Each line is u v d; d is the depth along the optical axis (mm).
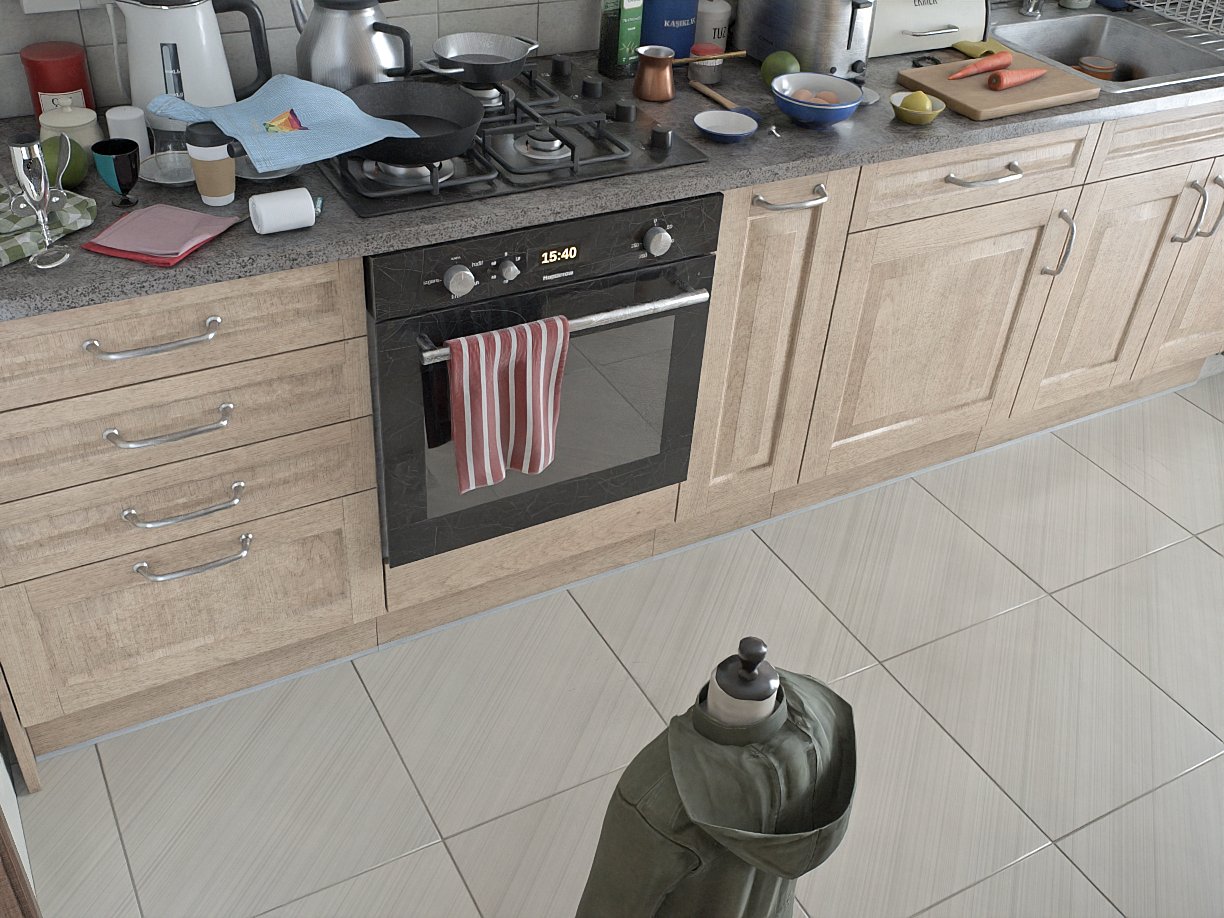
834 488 2688
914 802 2058
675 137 2000
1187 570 2600
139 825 1927
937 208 2241
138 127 1762
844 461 2539
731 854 1059
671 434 2193
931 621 2421
